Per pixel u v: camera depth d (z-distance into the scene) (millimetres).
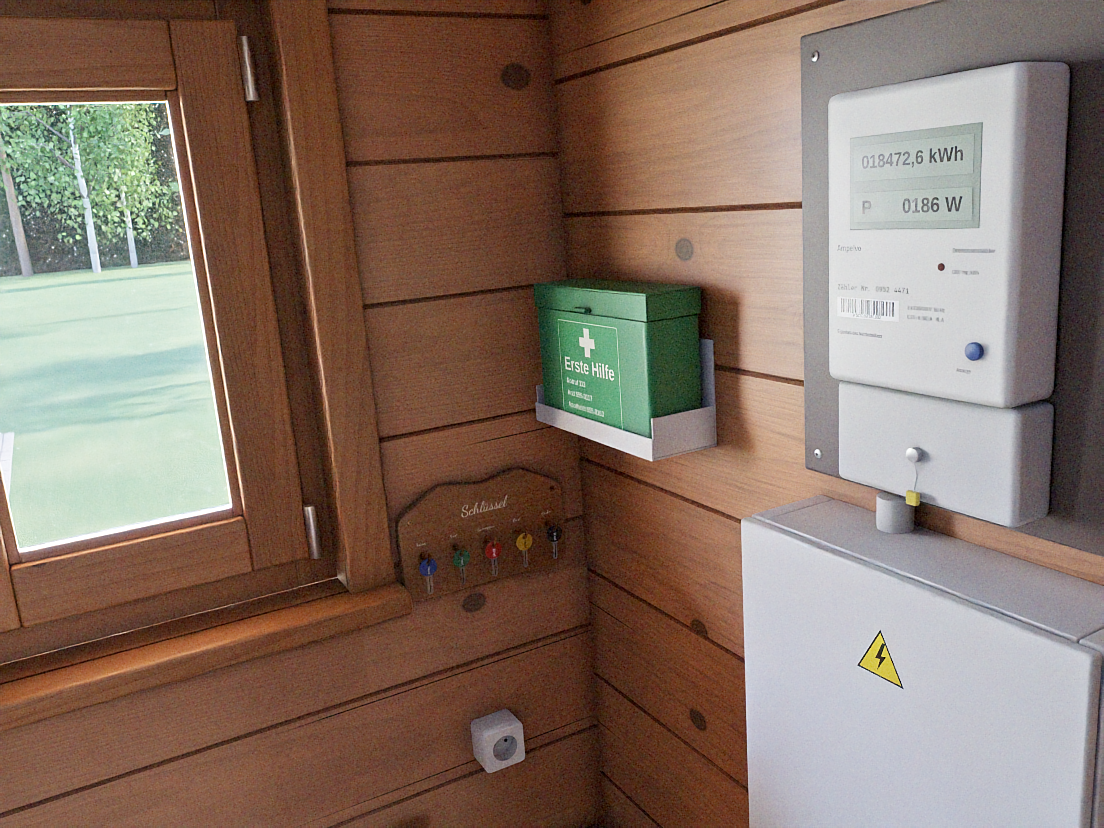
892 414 740
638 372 1020
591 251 1221
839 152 726
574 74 1184
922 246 673
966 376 660
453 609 1289
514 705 1365
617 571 1308
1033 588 682
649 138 1067
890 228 695
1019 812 652
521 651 1356
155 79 1026
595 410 1116
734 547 1060
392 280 1168
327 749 1230
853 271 734
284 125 1082
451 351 1223
